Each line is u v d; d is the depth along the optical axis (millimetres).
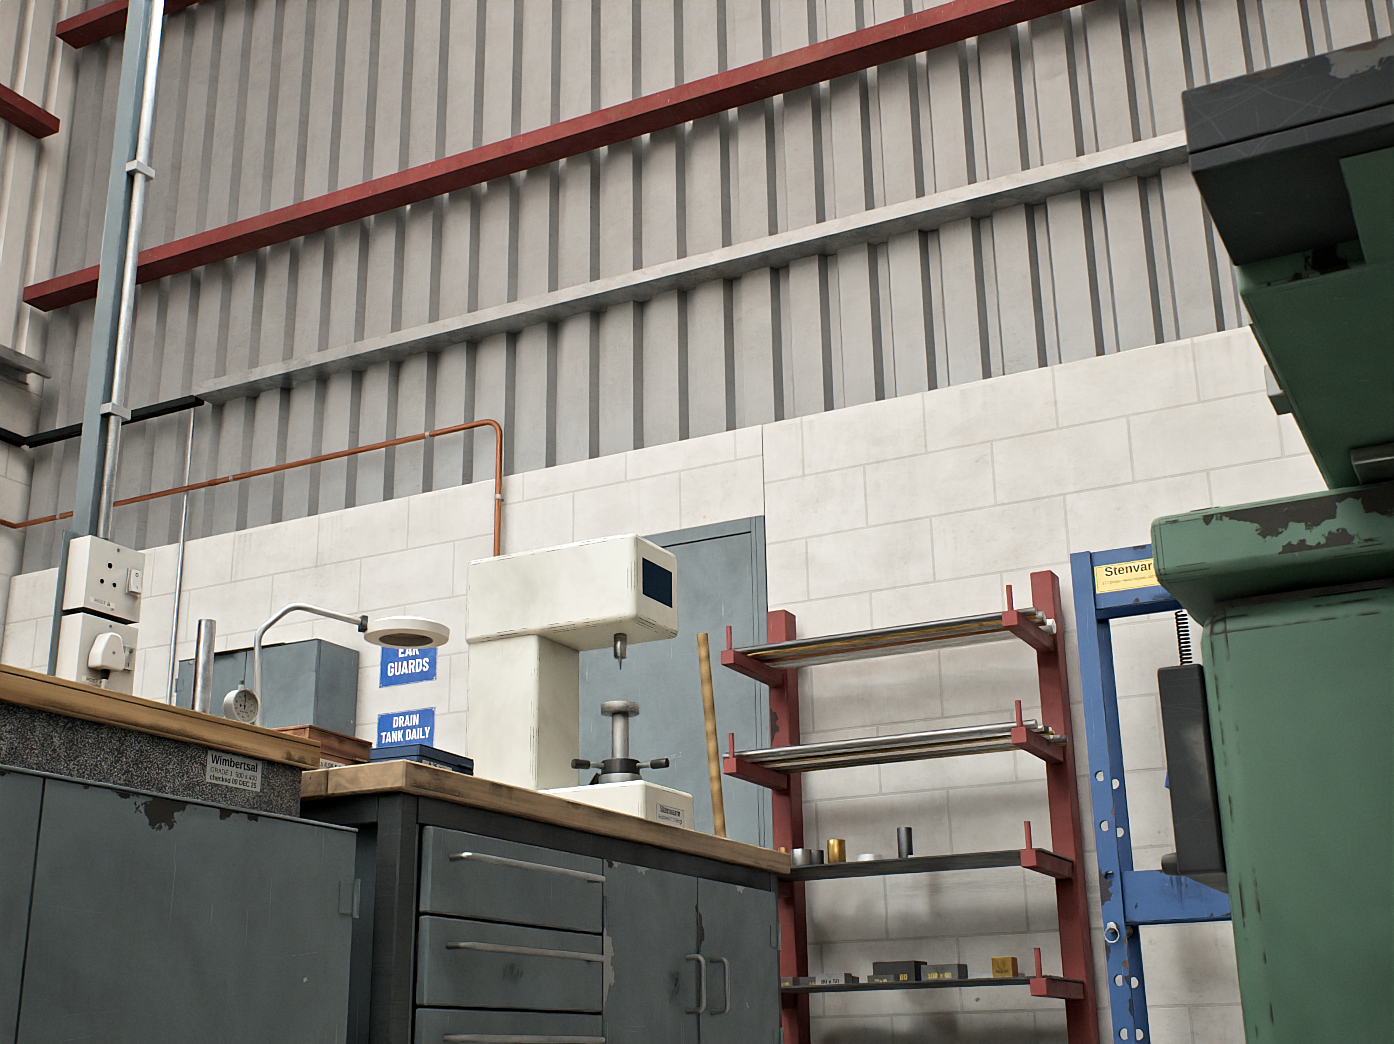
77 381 6864
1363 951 1150
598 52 6064
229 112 6887
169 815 1916
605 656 5264
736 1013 3052
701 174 5652
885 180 5302
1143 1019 3956
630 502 5380
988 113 5193
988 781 4572
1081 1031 4155
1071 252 4929
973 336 5003
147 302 6797
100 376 2735
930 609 4792
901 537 4897
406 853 2277
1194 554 1251
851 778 4761
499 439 5654
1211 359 4608
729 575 5133
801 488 5100
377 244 6277
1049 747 4260
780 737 4762
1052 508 4704
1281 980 1169
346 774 2315
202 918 1938
